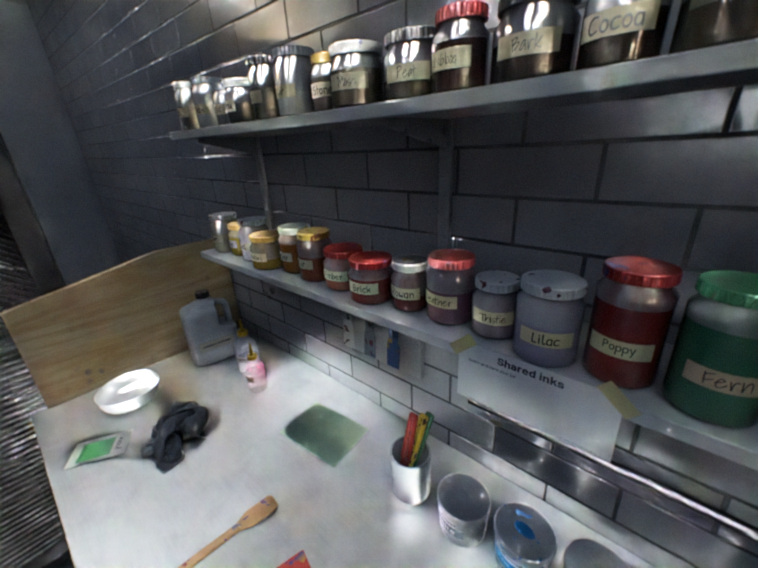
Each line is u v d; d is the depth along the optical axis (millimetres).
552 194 572
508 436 782
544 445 728
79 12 1695
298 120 626
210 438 983
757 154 419
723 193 446
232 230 1032
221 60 1065
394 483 776
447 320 589
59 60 2152
